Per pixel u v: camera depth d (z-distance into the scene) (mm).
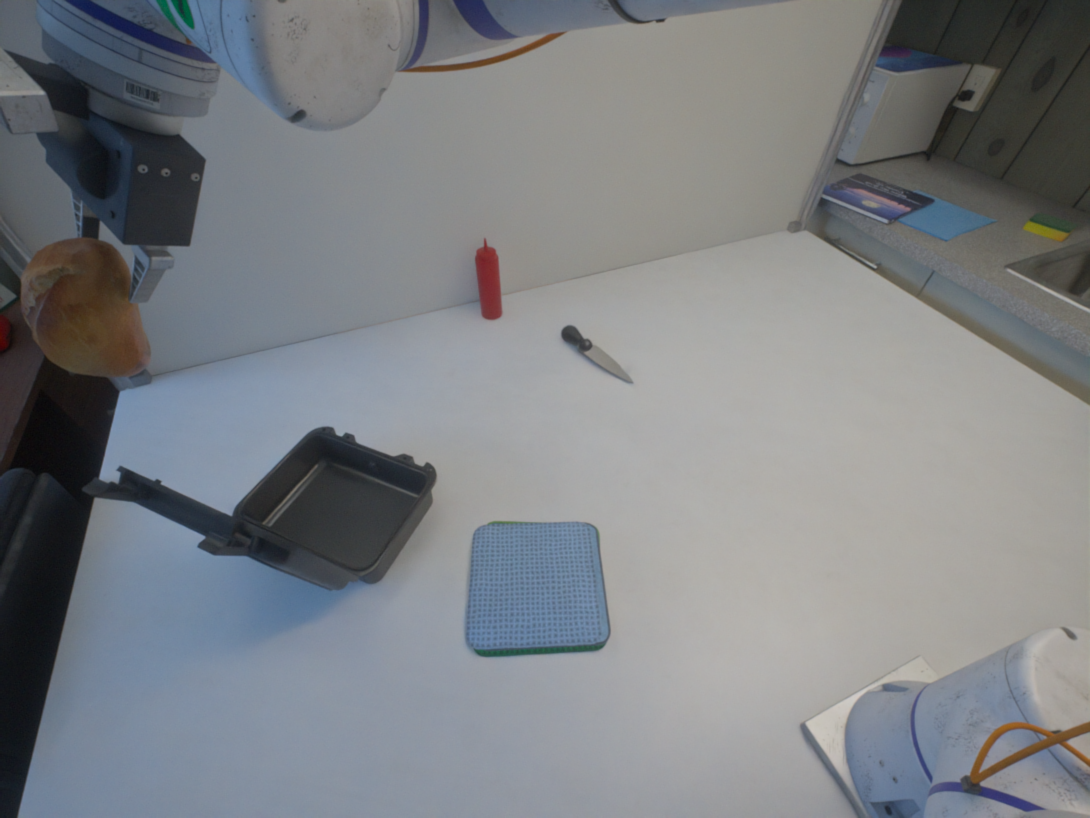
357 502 870
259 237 990
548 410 1029
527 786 600
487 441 971
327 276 1098
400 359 1137
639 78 1070
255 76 259
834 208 1512
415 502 794
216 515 553
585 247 1317
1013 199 1509
